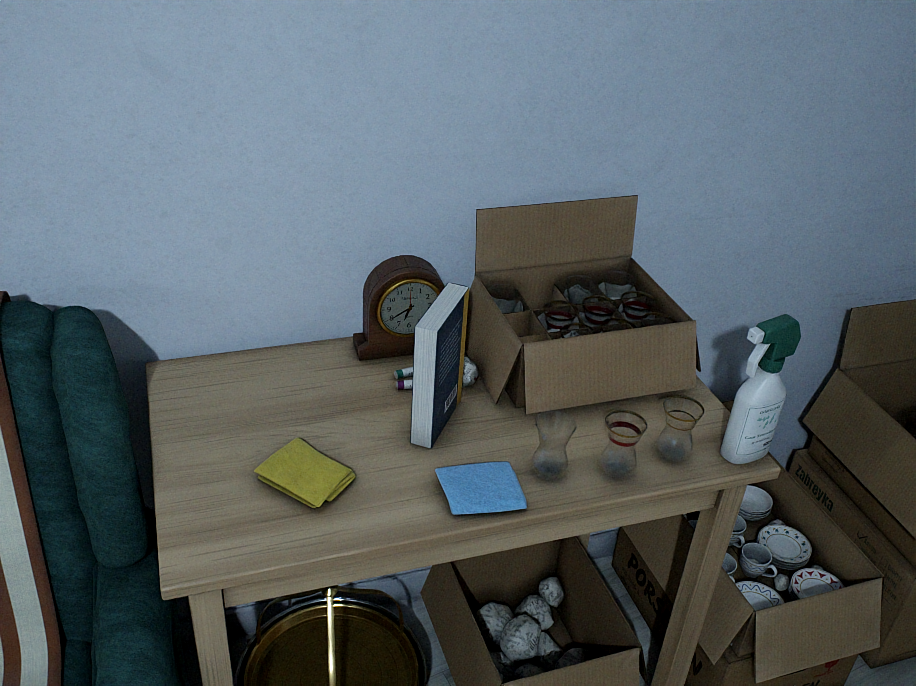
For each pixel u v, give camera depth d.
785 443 2.190
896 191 1.848
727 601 1.711
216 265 1.468
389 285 1.470
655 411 1.467
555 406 1.426
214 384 1.459
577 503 1.278
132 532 1.279
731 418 1.346
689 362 1.484
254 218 1.444
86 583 1.371
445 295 1.324
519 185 1.562
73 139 1.292
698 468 1.356
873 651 1.948
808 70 1.618
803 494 1.938
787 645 1.699
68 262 1.388
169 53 1.268
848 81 1.659
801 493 1.944
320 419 1.401
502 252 1.562
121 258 1.411
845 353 1.963
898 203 1.868
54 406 1.257
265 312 1.544
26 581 1.312
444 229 1.564
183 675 1.371
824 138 1.714
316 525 1.214
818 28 1.577
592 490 1.302
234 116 1.345
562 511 1.265
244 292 1.510
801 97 1.646
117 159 1.326
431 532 1.215
